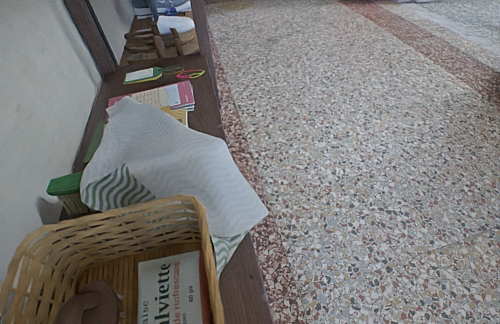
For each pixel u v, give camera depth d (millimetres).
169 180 369
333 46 1216
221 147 377
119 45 924
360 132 794
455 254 521
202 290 283
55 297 266
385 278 499
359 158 721
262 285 309
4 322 207
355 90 952
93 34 613
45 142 411
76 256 301
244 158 741
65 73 514
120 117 481
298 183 673
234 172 383
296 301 481
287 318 461
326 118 847
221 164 373
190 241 346
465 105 870
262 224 597
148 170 360
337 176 682
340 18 1477
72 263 302
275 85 994
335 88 965
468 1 1688
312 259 535
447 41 1235
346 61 1109
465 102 882
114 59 752
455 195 621
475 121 809
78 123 532
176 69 676
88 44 627
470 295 465
